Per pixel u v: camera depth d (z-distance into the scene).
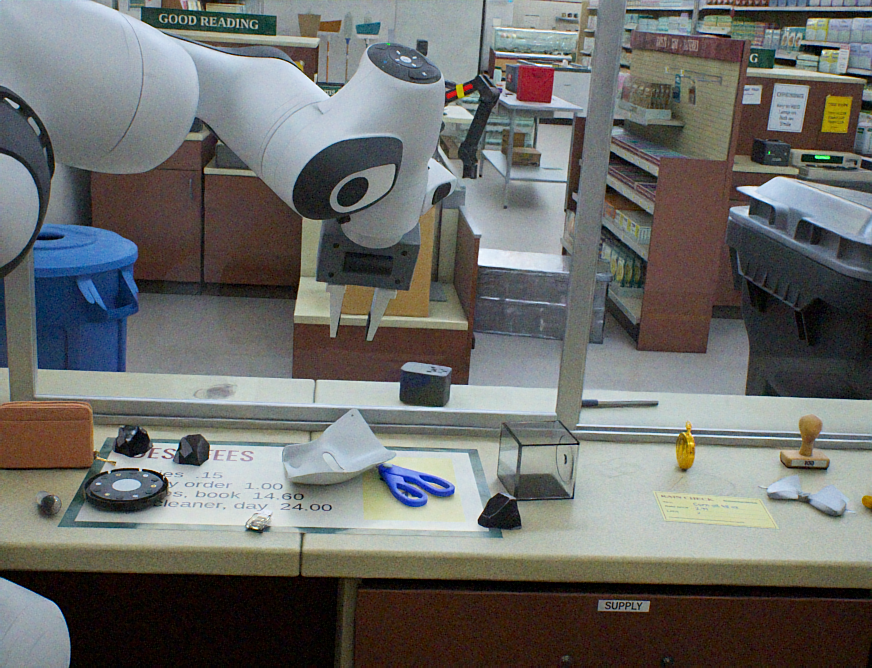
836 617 1.261
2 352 3.324
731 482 1.437
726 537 1.279
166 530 1.204
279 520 1.244
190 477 1.339
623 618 1.240
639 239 5.500
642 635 1.248
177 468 1.362
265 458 1.410
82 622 1.729
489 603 1.221
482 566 1.203
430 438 1.515
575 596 1.227
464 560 1.199
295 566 1.186
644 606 1.237
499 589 1.224
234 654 1.766
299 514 1.262
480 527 1.261
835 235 2.392
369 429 1.442
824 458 1.496
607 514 1.318
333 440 1.425
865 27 10.813
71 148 0.695
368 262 1.090
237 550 1.176
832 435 1.605
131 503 1.229
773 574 1.234
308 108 0.921
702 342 5.287
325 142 0.901
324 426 1.512
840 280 2.283
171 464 1.372
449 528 1.253
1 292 3.245
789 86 6.071
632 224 5.613
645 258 5.290
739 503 1.373
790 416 1.702
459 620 1.224
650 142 6.055
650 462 1.484
